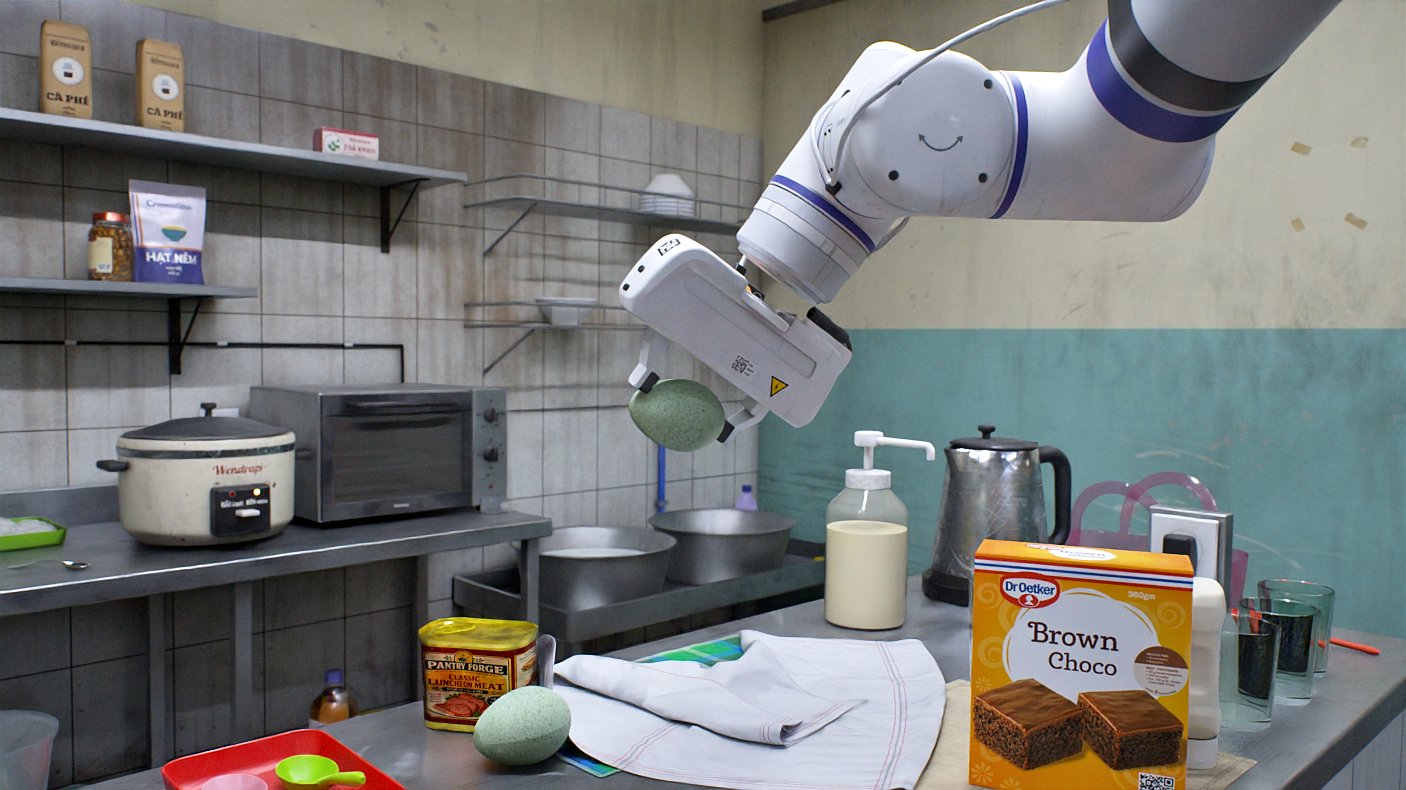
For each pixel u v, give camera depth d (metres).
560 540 2.965
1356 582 2.347
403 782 0.791
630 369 3.218
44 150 2.106
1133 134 0.641
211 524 1.882
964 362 3.052
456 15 2.754
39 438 2.123
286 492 2.016
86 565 1.750
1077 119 0.668
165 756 2.268
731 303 0.821
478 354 2.837
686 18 3.328
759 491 3.649
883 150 0.638
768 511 3.621
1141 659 0.748
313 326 2.512
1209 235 2.554
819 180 0.785
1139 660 0.749
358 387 2.368
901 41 3.179
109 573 1.734
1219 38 0.555
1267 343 2.466
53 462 2.142
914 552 3.193
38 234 2.106
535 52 2.933
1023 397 2.920
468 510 2.426
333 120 2.523
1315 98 2.381
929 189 0.644
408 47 2.662
